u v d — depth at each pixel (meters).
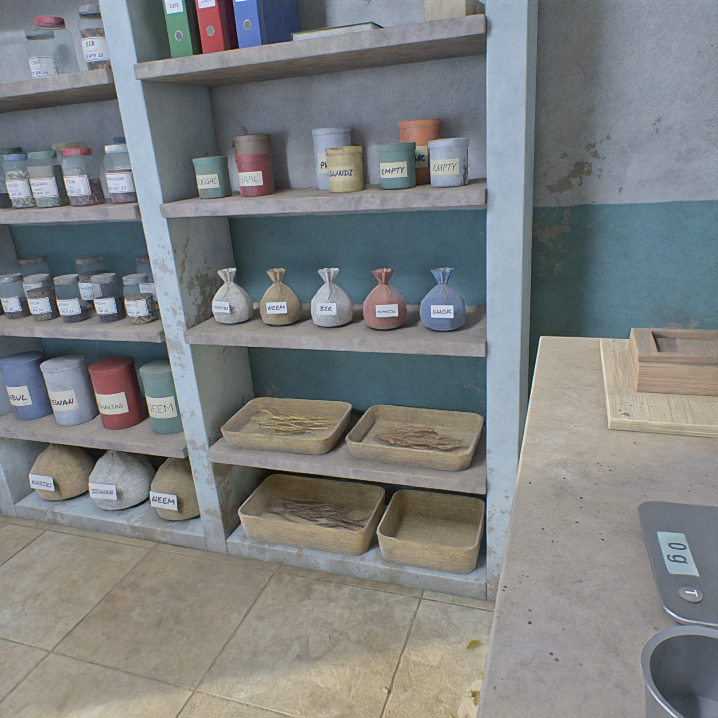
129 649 1.598
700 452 0.732
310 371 1.954
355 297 1.807
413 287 1.735
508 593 0.533
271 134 1.711
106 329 1.742
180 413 1.790
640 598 0.516
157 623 1.680
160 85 1.518
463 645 1.528
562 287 1.598
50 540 2.091
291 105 1.663
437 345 1.418
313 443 1.687
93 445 1.933
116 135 1.877
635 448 0.753
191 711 1.406
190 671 1.515
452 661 1.484
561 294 1.606
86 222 2.035
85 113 1.886
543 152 1.497
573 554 0.575
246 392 2.003
